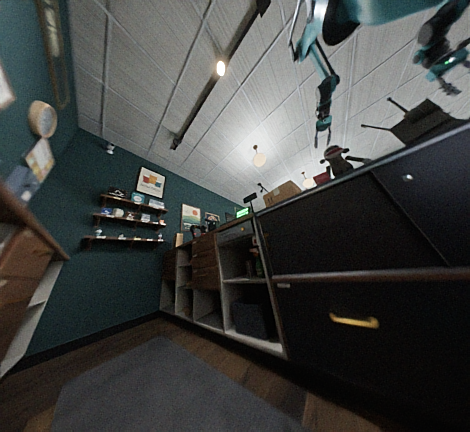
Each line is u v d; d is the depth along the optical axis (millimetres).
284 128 2156
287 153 2690
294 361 548
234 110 1800
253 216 881
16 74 763
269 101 1756
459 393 309
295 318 579
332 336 483
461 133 385
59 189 1382
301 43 648
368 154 3073
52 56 955
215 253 1065
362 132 2449
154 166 2441
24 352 938
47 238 660
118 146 2048
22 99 845
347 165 752
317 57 648
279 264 707
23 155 977
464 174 368
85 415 531
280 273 692
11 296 531
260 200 4639
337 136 2457
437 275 361
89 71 1293
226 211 3854
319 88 641
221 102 1691
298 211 695
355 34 1301
